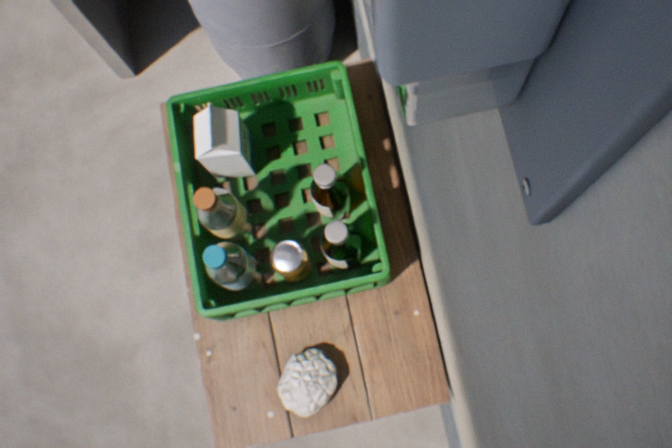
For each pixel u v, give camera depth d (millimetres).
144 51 1873
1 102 1829
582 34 209
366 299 1218
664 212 206
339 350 1195
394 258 1238
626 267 248
